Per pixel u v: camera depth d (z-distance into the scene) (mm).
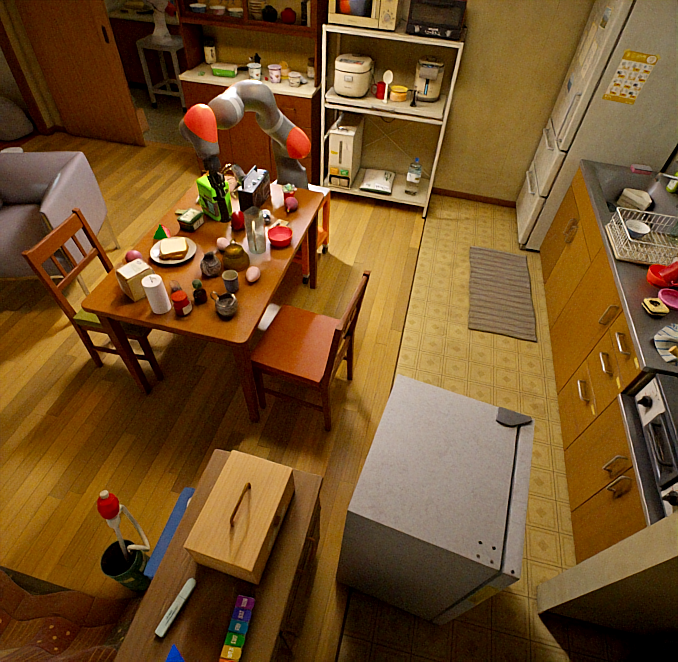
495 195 3734
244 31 3228
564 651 1614
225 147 3512
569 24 2761
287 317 2125
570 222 2681
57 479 1942
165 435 2124
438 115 2944
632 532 1438
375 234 3377
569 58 2895
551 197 2981
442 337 2678
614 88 2429
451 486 1153
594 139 2648
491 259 3238
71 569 1703
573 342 2257
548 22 2780
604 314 1905
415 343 2632
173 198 3567
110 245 3103
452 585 1226
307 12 2909
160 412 2209
